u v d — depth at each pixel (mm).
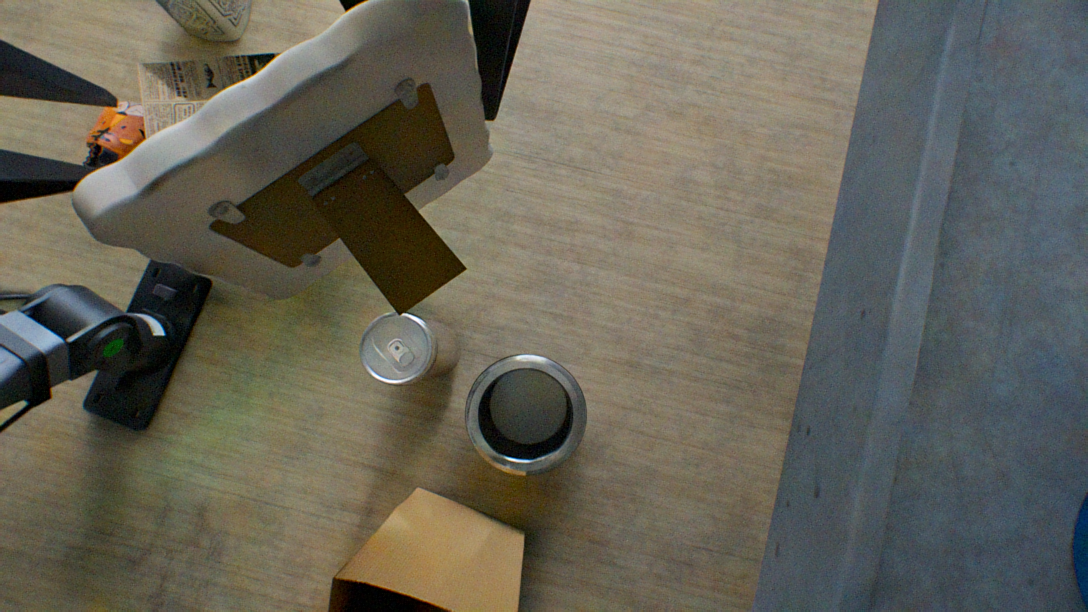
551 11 704
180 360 670
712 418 661
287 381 667
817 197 683
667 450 659
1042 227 254
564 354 668
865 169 253
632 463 658
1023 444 246
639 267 677
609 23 702
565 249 679
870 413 205
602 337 670
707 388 664
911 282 207
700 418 661
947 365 249
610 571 647
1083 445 246
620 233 680
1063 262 252
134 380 658
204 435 662
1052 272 252
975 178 256
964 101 213
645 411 662
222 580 648
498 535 583
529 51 700
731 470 656
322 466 659
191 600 647
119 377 650
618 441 660
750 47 699
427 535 509
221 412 665
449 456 659
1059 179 256
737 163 687
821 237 679
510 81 697
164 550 652
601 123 692
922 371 249
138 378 658
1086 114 258
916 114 223
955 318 251
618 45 700
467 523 582
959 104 212
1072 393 248
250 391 666
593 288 675
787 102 693
